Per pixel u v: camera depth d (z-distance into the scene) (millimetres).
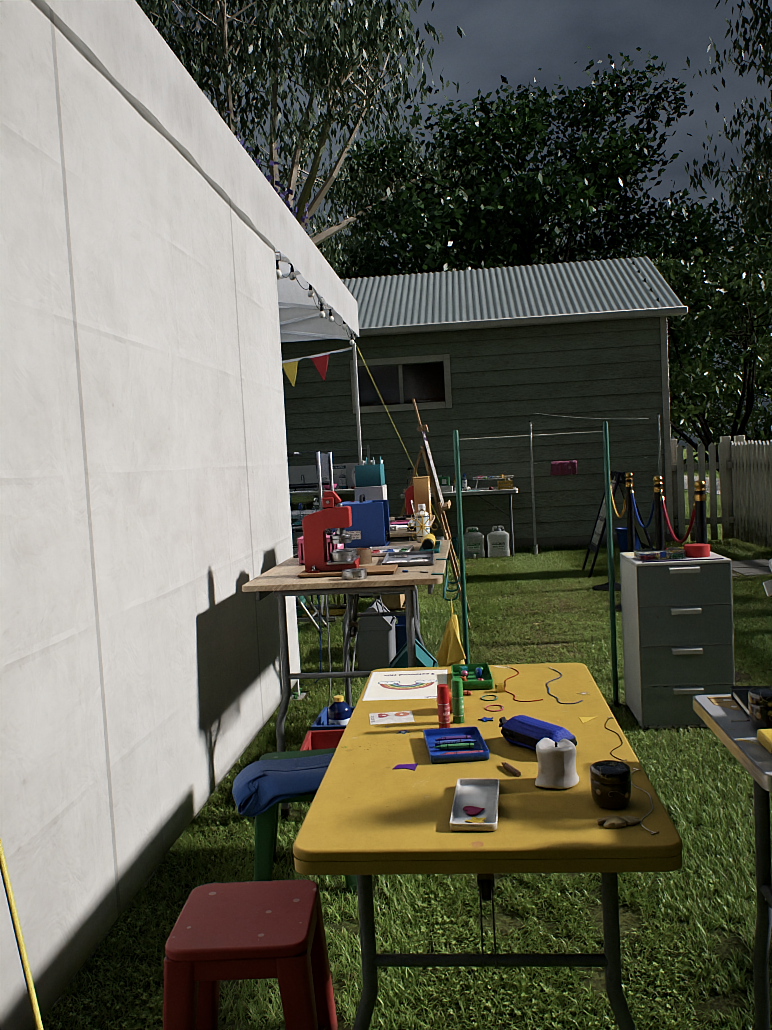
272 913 1610
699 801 2751
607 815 1466
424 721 2041
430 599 6926
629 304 9684
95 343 2063
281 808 2807
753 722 1470
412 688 2337
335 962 1974
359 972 1921
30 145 1793
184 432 2680
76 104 2021
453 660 2718
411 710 2135
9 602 1627
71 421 1918
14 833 1607
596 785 1491
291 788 2249
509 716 2044
